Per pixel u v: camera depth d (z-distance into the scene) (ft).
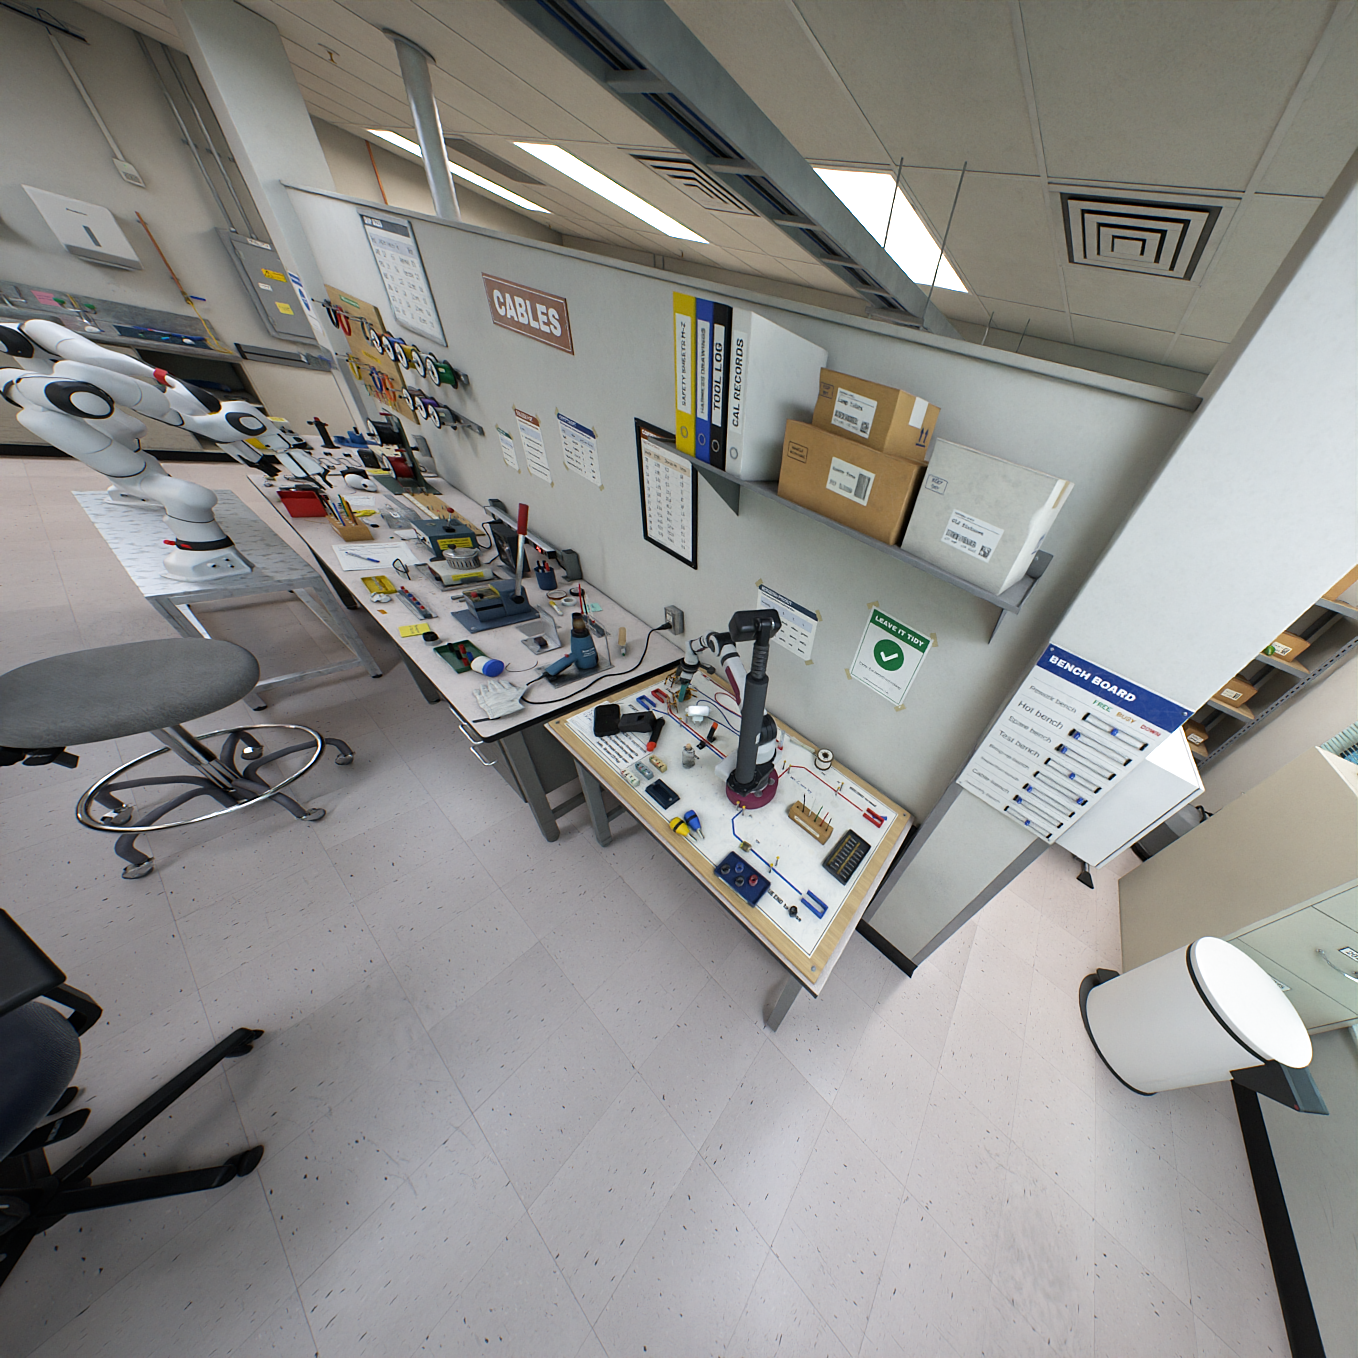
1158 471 2.053
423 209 12.679
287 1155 3.133
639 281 3.578
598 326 4.083
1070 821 3.013
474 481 7.466
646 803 3.617
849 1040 4.626
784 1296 3.218
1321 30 2.216
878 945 5.500
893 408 2.124
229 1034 3.515
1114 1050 5.006
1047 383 2.299
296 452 5.655
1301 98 2.566
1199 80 2.672
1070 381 2.229
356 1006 3.838
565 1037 4.042
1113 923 6.833
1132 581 2.222
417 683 6.365
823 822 3.782
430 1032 3.831
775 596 4.251
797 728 4.999
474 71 5.639
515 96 5.962
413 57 5.489
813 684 4.492
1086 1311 3.551
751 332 2.265
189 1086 3.115
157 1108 2.976
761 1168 3.707
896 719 4.011
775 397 2.653
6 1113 2.090
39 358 4.906
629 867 5.488
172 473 10.013
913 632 3.481
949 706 3.590
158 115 9.177
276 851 4.612
